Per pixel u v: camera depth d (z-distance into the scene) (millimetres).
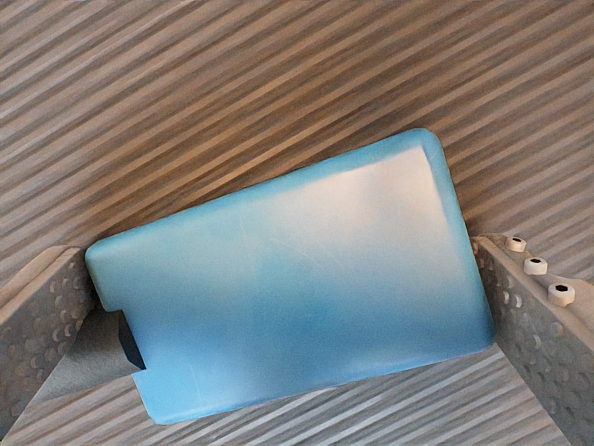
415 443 131
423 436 130
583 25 114
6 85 118
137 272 95
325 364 92
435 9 114
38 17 116
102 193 122
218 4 115
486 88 117
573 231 121
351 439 131
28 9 115
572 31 114
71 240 124
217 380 97
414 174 81
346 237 86
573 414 67
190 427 131
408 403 129
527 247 122
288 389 94
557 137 118
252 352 94
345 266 87
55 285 87
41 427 132
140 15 115
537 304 76
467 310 84
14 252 124
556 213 121
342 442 131
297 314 91
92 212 123
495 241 98
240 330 93
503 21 114
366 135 119
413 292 85
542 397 75
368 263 86
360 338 89
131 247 94
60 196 122
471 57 116
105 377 97
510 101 117
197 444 132
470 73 116
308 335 91
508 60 116
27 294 80
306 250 88
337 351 91
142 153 120
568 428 68
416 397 129
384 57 116
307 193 85
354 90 117
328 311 89
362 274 87
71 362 95
